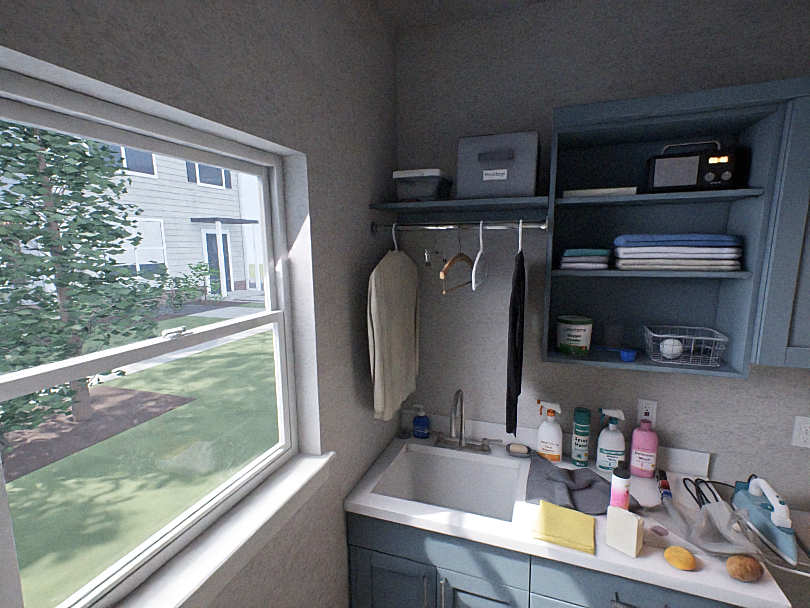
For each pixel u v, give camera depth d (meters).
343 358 1.477
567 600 1.314
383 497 1.533
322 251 1.311
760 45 1.416
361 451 1.659
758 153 1.306
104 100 0.756
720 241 1.346
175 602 0.823
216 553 0.946
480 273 1.840
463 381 1.947
